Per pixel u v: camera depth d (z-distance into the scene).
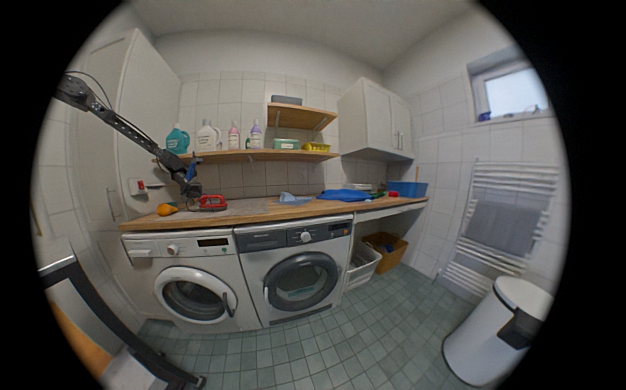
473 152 0.460
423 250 0.904
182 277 0.344
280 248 0.492
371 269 0.880
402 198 0.754
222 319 0.433
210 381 0.244
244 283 0.477
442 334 0.339
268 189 0.965
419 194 0.767
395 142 0.812
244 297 0.493
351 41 0.697
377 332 0.508
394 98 0.729
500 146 0.282
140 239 0.303
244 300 0.496
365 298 0.786
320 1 0.357
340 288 0.683
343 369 0.347
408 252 1.055
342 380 0.296
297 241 0.502
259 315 0.546
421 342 0.357
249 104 0.773
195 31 0.429
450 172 0.653
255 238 0.446
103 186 0.239
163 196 0.563
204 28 0.438
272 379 0.312
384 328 0.520
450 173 0.654
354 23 0.506
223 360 0.363
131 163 0.329
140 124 0.340
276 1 0.353
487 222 0.374
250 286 0.489
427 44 0.433
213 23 0.423
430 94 0.631
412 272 0.940
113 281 0.288
